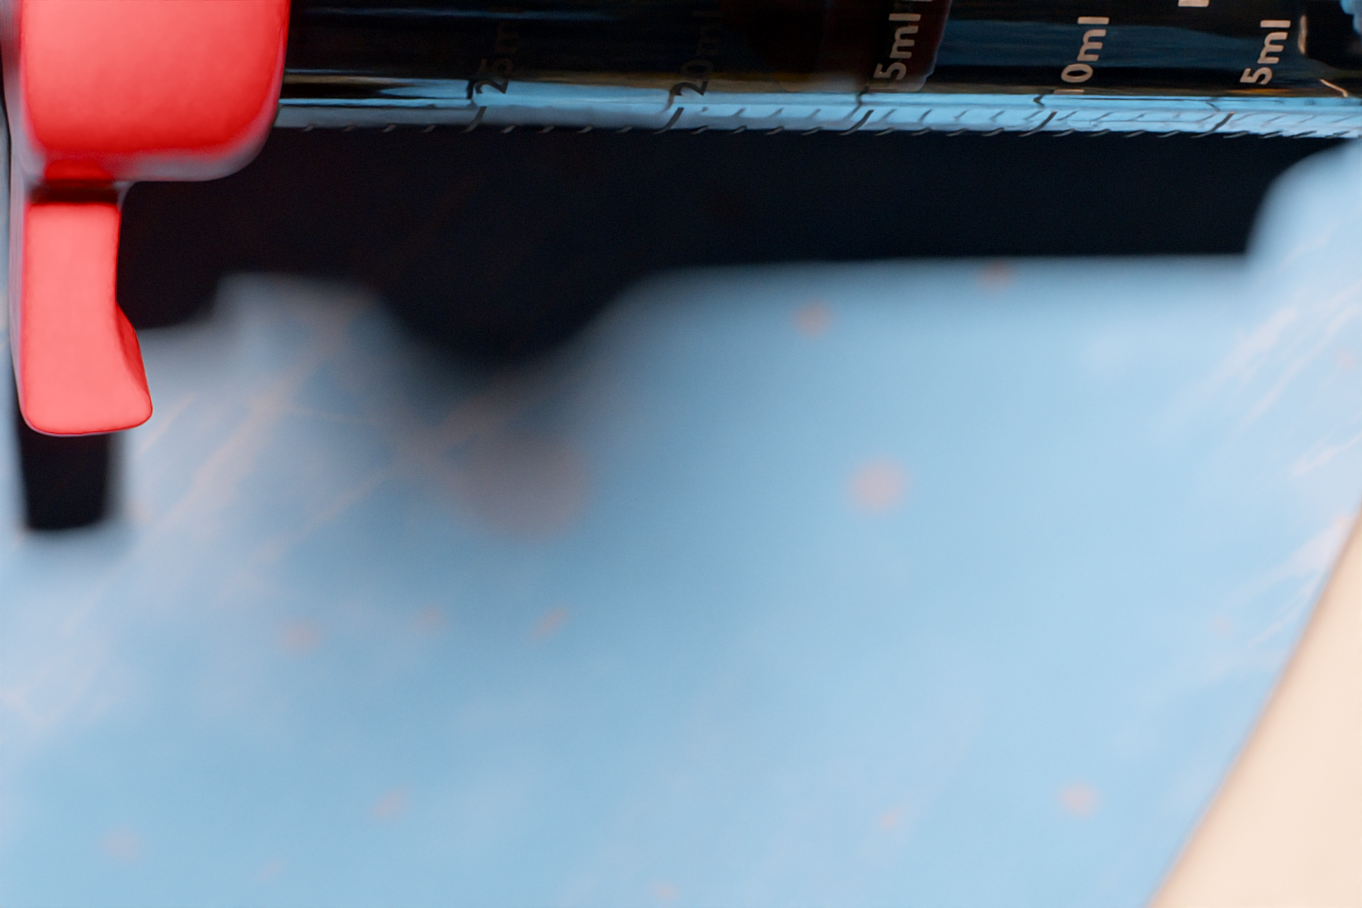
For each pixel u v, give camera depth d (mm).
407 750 241
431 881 248
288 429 224
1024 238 230
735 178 222
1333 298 238
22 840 237
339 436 226
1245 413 242
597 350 227
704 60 186
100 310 191
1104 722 255
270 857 243
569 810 247
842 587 242
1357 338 241
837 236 226
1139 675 253
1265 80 197
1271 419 243
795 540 239
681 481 234
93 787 236
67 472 222
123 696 233
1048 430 239
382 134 214
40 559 225
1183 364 238
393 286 220
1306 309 238
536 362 226
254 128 180
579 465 231
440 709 240
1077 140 227
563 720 243
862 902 259
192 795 239
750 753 248
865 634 245
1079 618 249
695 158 220
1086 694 253
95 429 195
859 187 225
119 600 228
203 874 242
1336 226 235
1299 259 236
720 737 247
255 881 244
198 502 226
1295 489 247
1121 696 254
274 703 236
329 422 225
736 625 242
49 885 240
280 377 222
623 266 224
